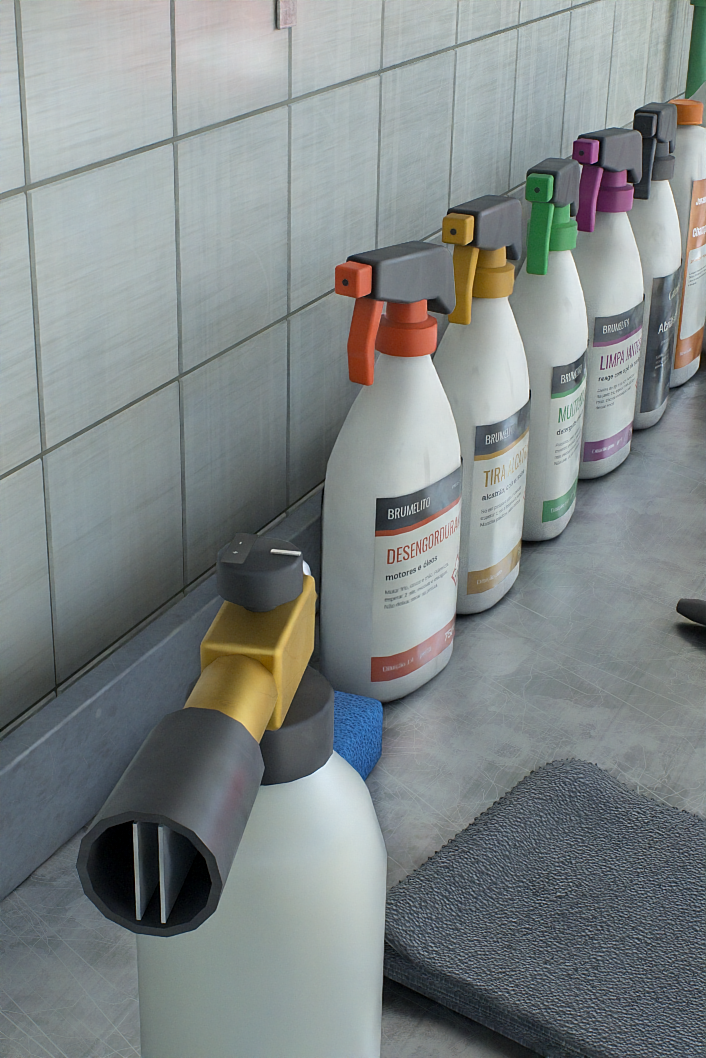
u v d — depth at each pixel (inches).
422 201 53.55
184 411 41.89
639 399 54.61
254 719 20.47
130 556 40.82
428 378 36.70
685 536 47.54
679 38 78.76
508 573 43.37
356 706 35.34
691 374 59.92
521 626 42.25
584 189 47.88
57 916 31.14
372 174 49.57
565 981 28.92
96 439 38.34
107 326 37.84
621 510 49.17
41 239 34.84
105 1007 28.86
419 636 38.32
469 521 41.42
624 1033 27.71
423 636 38.47
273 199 44.07
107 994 29.17
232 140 41.44
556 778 34.09
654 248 52.99
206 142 40.29
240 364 44.18
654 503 49.70
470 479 40.96
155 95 37.79
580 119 67.13
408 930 29.69
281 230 44.84
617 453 51.71
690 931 30.34
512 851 32.09
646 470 52.09
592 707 38.60
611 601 43.65
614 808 33.77
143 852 18.08
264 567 21.71
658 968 29.37
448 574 38.75
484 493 41.20
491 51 56.57
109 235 37.18
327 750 22.92
